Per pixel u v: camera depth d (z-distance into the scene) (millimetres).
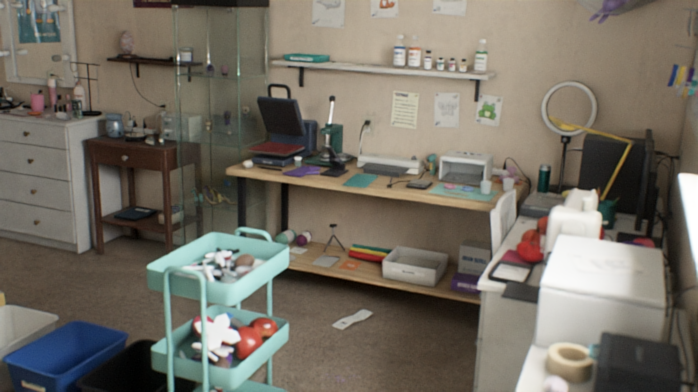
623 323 1722
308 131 3904
